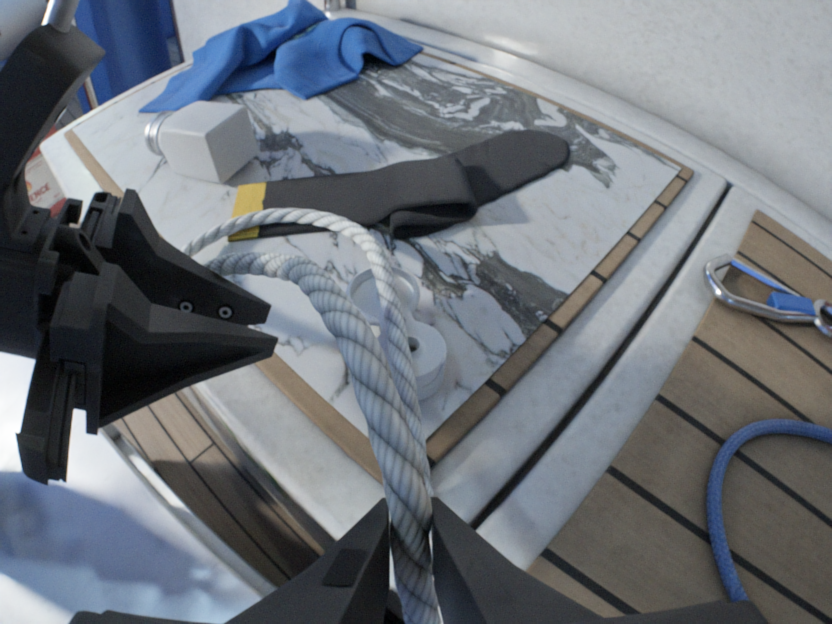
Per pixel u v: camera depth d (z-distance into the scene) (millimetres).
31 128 109
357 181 356
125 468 304
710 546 196
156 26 1187
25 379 344
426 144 393
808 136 349
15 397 332
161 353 182
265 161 380
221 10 897
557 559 199
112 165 391
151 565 262
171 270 199
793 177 386
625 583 189
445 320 282
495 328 279
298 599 69
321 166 374
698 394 251
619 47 446
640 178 374
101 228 192
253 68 493
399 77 475
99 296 138
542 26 492
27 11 919
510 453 238
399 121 416
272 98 451
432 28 597
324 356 266
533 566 198
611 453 237
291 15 462
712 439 233
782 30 308
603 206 348
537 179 366
